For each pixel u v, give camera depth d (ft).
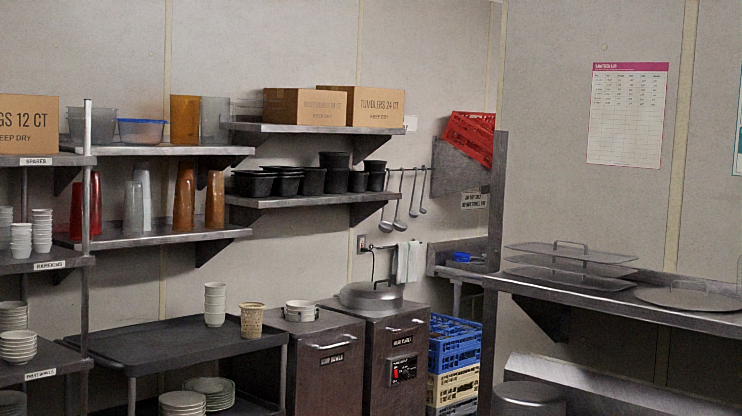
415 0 16.311
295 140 14.408
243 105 13.513
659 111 7.421
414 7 16.311
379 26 15.645
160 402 11.351
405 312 14.115
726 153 7.068
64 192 11.432
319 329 12.715
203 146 11.929
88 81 11.521
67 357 10.096
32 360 9.919
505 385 7.774
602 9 7.737
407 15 16.186
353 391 13.382
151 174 12.399
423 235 17.247
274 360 12.724
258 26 13.570
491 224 8.629
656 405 7.424
